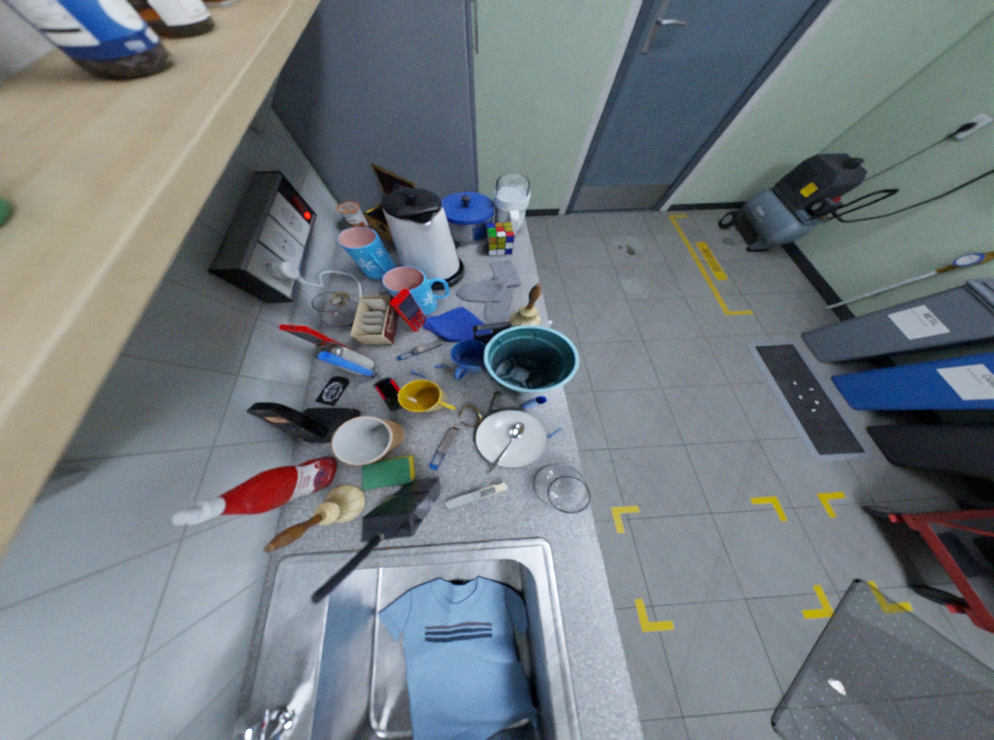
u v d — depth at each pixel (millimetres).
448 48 439
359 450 418
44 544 206
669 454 1297
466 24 814
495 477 454
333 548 410
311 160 609
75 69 218
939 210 1256
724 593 1068
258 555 386
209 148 183
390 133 562
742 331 1601
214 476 336
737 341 1571
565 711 335
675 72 1238
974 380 1027
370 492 444
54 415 107
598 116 1385
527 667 470
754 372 1485
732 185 1869
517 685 457
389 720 443
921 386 1157
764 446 1313
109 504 242
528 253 681
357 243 593
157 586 271
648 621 1030
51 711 202
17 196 147
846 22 1092
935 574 1095
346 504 408
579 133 1464
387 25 410
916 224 1324
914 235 1333
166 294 302
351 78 470
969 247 1189
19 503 97
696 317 1644
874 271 1478
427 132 564
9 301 116
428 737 427
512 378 526
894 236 1397
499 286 608
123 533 250
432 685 457
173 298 309
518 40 1089
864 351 1322
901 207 1365
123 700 240
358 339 529
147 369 279
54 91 201
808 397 1414
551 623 371
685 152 1630
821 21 1085
